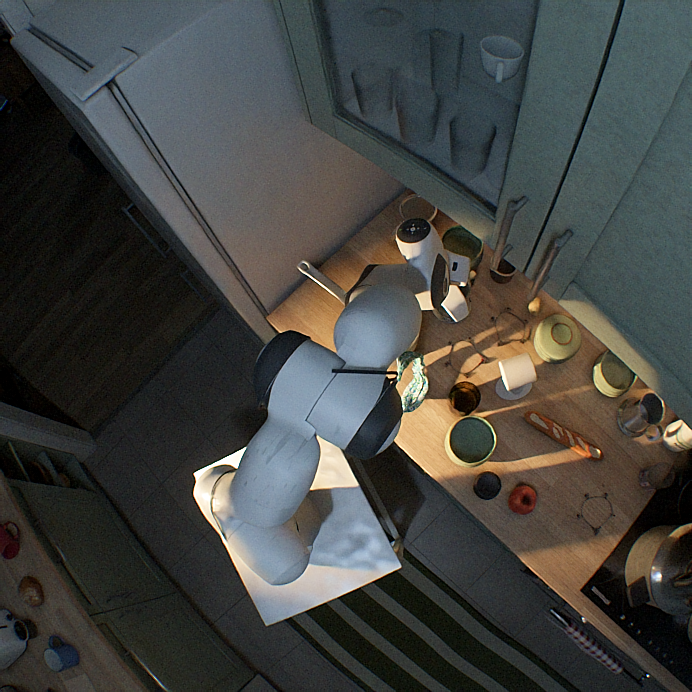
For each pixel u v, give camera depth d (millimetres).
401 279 941
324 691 1789
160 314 2447
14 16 689
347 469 1171
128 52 542
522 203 583
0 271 2748
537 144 492
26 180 3007
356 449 635
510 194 610
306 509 1086
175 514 2117
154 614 1561
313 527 1098
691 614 938
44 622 1140
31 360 2480
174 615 1689
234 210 968
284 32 667
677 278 467
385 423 625
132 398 2318
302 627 1895
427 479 1892
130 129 634
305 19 600
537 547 1086
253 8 614
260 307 1356
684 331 516
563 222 565
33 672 1082
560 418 1177
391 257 1370
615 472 1113
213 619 1944
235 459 1210
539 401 1198
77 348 2456
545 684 1670
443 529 1971
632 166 401
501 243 644
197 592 1991
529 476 1144
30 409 2247
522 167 546
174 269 2523
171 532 2092
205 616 1951
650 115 333
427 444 1201
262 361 647
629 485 1096
